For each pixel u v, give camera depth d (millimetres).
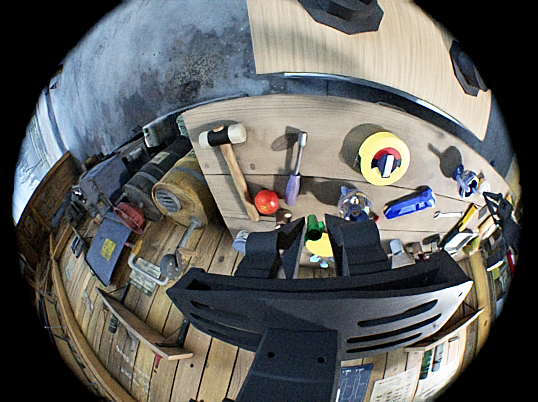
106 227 966
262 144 312
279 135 290
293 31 186
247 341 63
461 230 277
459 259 471
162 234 992
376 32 117
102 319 453
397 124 200
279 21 166
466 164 156
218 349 487
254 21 171
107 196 678
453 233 326
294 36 197
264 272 69
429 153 207
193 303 59
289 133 282
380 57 173
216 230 981
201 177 687
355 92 717
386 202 348
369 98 712
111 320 421
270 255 80
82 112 816
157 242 942
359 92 707
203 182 688
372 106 196
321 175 340
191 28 448
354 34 149
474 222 246
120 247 806
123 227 932
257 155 335
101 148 1418
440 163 206
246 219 529
